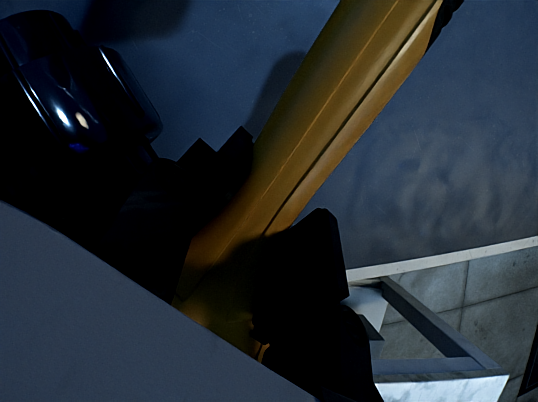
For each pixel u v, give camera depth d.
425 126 0.241
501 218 0.277
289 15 0.204
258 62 0.209
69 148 0.111
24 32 0.113
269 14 0.202
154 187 0.052
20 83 0.100
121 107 0.129
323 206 0.242
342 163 0.236
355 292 0.666
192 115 0.210
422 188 0.254
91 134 0.116
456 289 0.993
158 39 0.194
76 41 0.138
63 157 0.111
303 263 0.090
